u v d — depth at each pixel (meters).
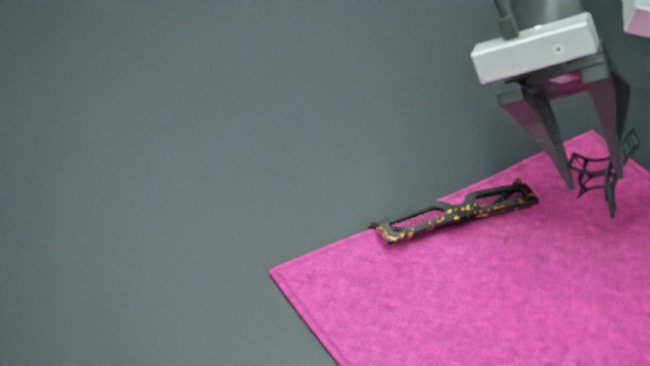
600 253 1.078
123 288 1.060
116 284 1.064
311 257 1.079
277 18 1.361
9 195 1.150
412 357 0.993
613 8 1.368
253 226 1.115
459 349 0.999
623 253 1.078
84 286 1.062
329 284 1.055
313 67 1.293
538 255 1.077
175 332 1.022
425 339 1.007
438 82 1.271
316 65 1.296
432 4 1.378
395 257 1.078
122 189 1.155
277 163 1.179
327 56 1.307
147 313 1.038
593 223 1.106
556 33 0.926
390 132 1.212
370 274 1.063
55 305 1.046
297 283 1.056
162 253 1.091
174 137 1.210
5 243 1.103
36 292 1.058
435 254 1.080
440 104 1.244
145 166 1.179
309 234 1.107
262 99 1.254
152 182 1.161
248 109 1.242
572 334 1.009
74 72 1.292
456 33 1.336
